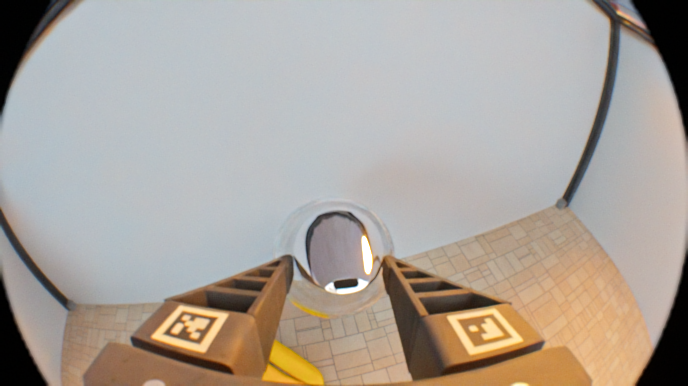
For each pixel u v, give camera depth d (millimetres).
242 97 275
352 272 110
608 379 203
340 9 235
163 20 188
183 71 234
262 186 361
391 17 250
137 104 236
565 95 373
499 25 269
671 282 157
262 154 329
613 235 438
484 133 392
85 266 364
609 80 343
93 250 346
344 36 256
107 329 406
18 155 163
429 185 439
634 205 352
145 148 274
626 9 820
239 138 307
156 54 209
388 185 416
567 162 520
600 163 470
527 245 547
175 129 273
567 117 414
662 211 236
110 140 248
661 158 227
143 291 454
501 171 465
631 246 361
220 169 327
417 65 296
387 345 419
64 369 248
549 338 356
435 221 510
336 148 351
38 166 204
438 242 566
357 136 346
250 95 276
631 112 310
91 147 240
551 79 343
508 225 606
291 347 426
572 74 341
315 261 116
